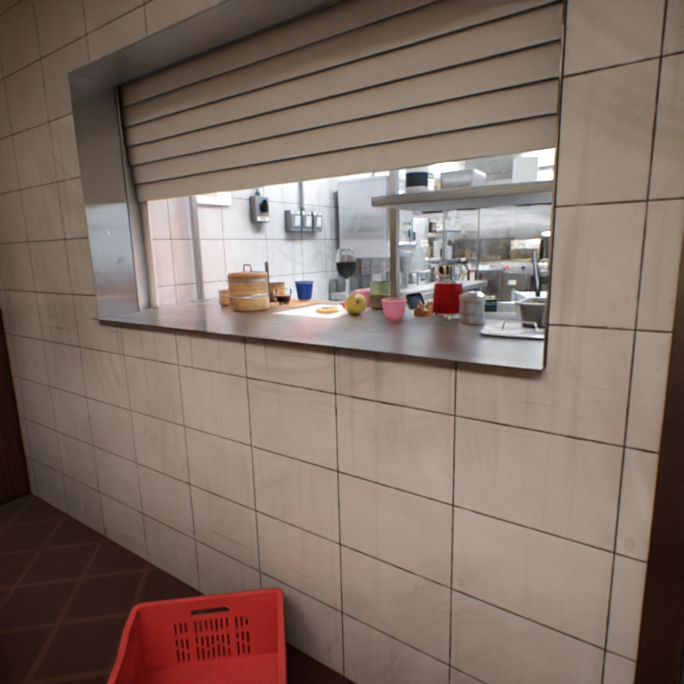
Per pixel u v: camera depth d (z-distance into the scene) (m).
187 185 1.664
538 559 0.935
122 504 1.859
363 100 1.207
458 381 0.966
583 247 0.796
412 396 1.033
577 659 0.925
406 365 1.028
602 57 0.736
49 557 1.863
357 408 1.124
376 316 1.572
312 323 1.461
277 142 1.397
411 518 1.091
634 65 0.715
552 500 0.899
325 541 1.261
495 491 0.962
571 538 0.891
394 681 1.208
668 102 0.700
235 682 1.284
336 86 1.234
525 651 0.986
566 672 0.943
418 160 1.171
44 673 1.345
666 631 0.822
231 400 1.379
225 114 1.469
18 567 1.808
